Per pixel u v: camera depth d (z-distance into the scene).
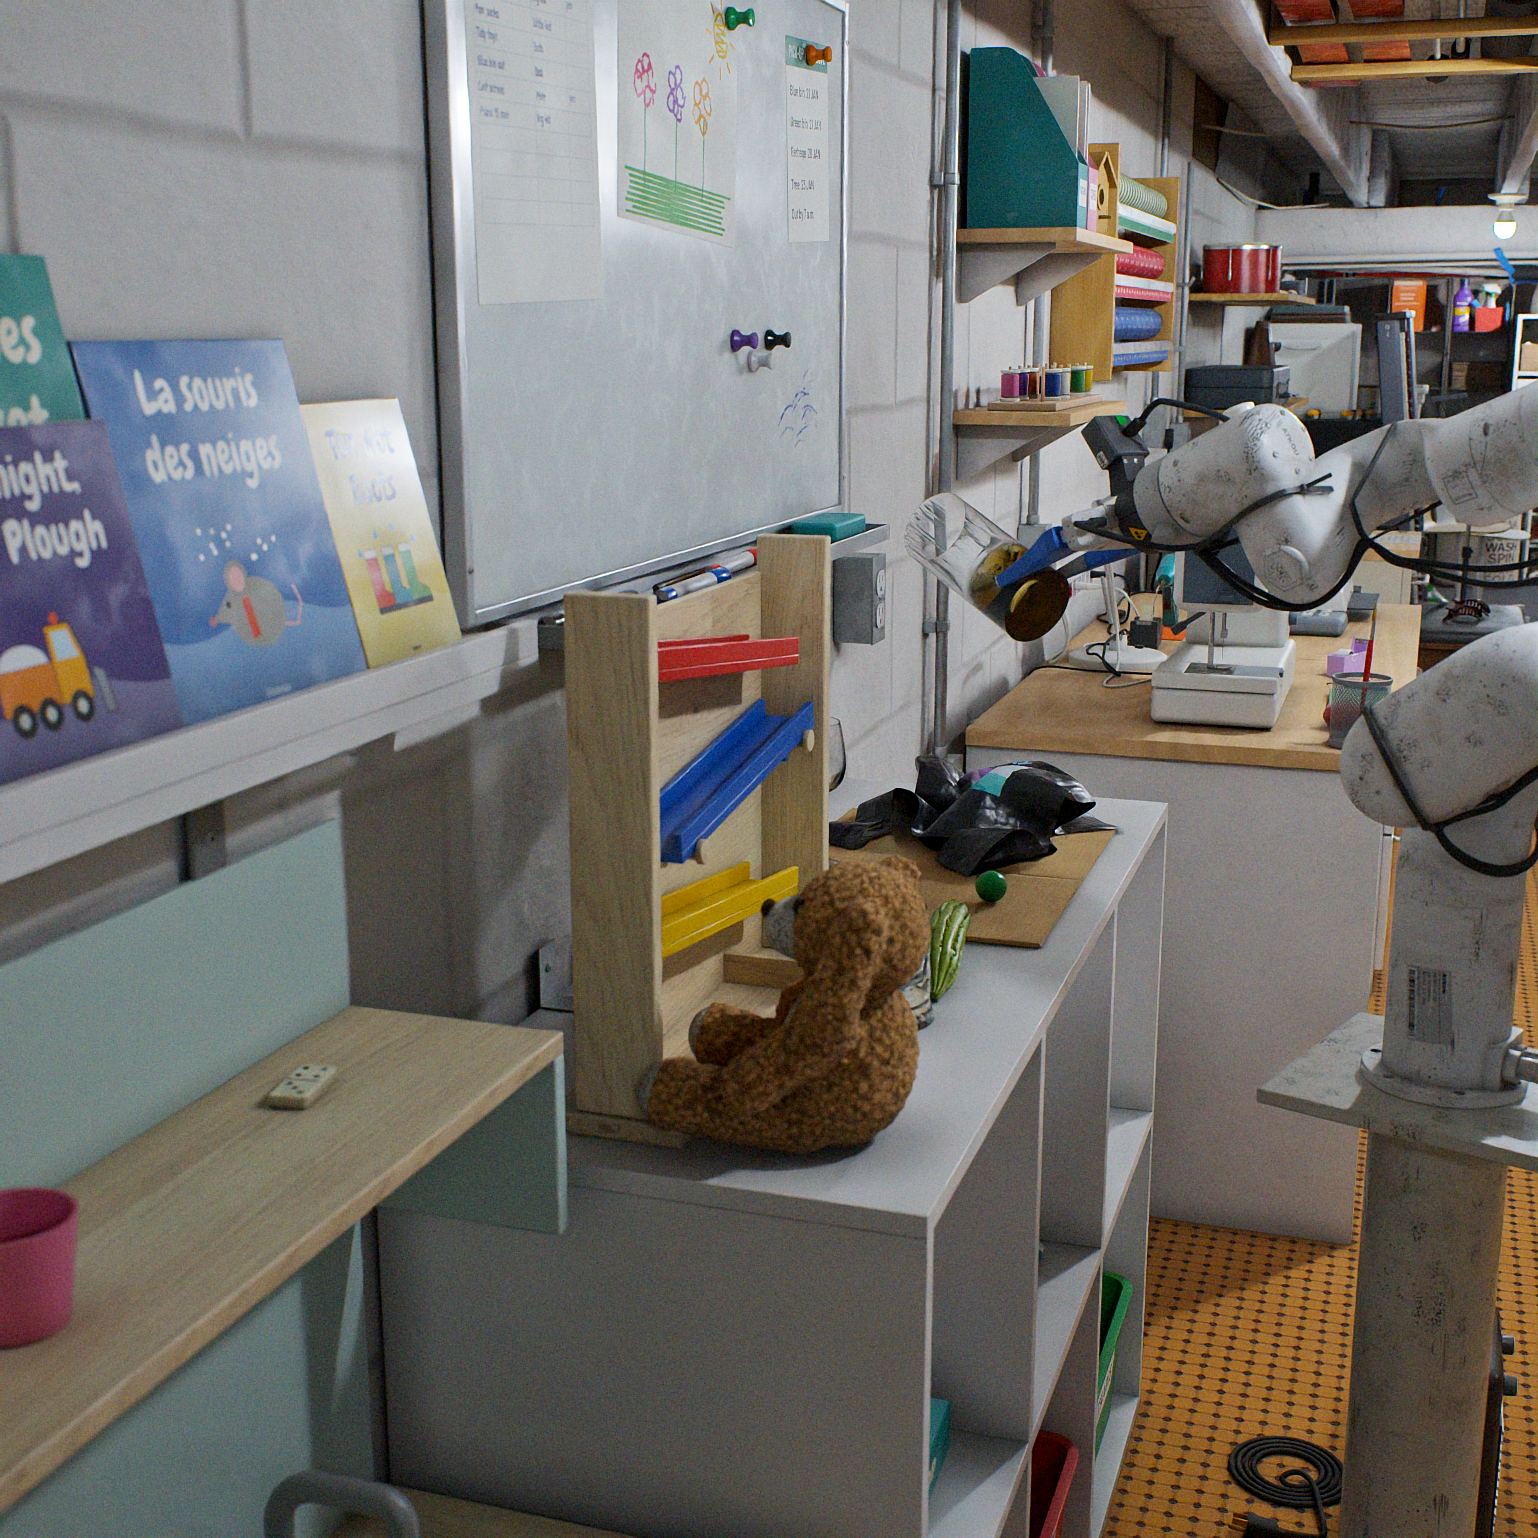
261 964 1.155
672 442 1.707
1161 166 4.415
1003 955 1.680
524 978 1.531
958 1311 1.605
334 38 1.178
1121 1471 2.247
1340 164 4.910
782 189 1.938
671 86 1.646
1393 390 6.402
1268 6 2.800
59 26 0.947
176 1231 0.940
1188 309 5.185
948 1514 1.514
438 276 1.309
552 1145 1.212
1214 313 5.776
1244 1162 2.826
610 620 1.222
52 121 0.947
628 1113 1.295
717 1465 1.275
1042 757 2.795
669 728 1.411
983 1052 1.455
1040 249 2.690
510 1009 1.511
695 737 1.464
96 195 0.982
